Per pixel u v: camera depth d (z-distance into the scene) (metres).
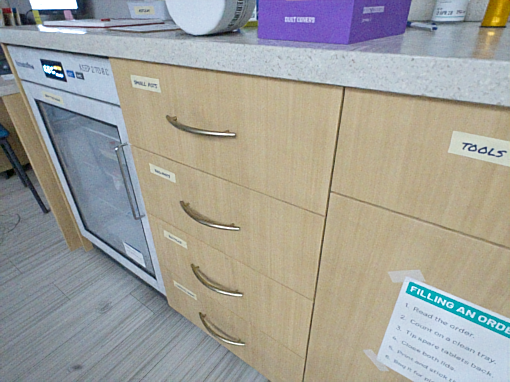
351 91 0.358
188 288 0.871
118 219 1.017
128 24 0.828
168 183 0.690
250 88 0.442
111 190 0.948
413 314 0.441
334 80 0.351
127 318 1.087
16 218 1.618
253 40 0.441
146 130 0.651
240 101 0.463
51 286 1.218
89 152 0.924
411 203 0.373
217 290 0.707
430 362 0.461
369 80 0.329
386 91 0.325
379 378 0.547
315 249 0.503
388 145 0.359
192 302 0.897
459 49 0.322
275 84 0.414
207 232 0.680
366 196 0.405
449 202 0.346
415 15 0.760
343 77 0.344
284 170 0.470
